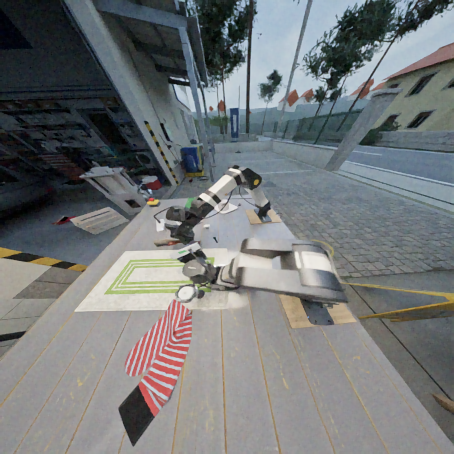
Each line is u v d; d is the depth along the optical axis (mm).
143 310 378
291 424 224
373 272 1112
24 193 1903
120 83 1682
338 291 108
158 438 218
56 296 781
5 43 2668
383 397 243
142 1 1355
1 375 283
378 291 983
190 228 450
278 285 117
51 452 211
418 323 816
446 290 972
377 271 1120
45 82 3137
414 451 202
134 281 451
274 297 395
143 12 1365
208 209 406
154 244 606
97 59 1535
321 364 280
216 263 501
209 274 286
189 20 1418
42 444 217
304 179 3227
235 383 263
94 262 530
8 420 237
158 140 2374
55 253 1429
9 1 2320
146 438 218
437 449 203
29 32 2589
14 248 1518
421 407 233
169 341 314
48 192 2210
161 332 333
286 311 357
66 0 1207
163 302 391
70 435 223
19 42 2669
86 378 275
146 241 625
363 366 275
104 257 551
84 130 4016
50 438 221
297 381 262
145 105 2066
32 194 1988
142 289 427
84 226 1531
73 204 2478
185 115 4793
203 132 2342
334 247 1365
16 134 3985
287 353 295
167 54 2047
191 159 3402
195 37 1673
